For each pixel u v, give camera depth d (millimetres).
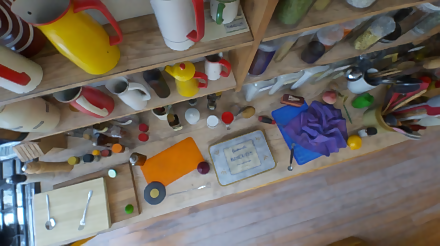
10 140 668
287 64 872
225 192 1093
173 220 1846
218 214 1864
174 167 1121
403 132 944
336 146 1121
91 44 409
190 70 681
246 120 1199
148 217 1056
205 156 1141
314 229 1843
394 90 1015
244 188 1100
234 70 835
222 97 1235
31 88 475
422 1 576
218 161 1074
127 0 488
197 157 1137
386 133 1190
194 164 1127
